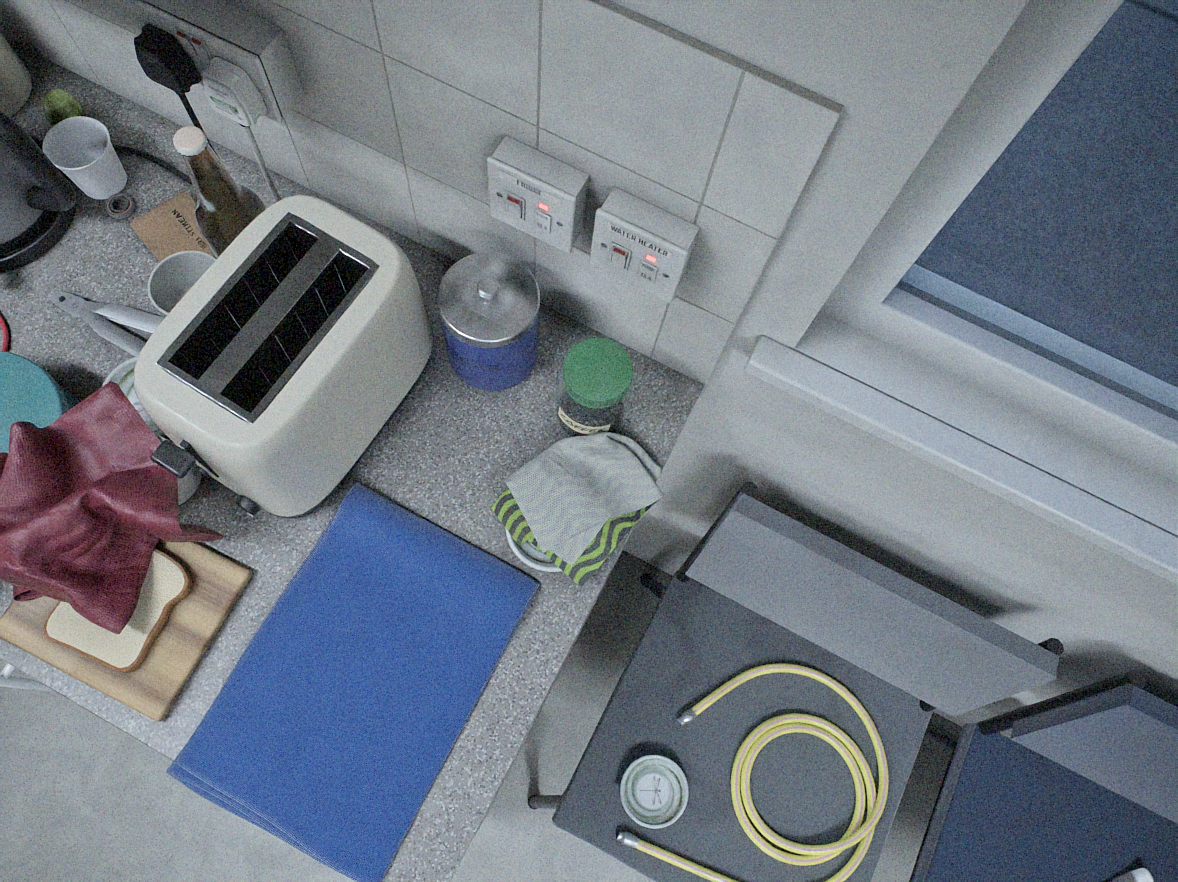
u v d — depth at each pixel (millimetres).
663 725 1280
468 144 798
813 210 668
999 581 1082
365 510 888
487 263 875
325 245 799
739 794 1244
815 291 754
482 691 860
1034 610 1107
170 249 996
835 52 536
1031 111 565
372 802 814
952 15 479
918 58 512
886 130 569
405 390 933
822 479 1074
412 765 828
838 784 1268
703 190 695
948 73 511
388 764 826
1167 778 1094
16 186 926
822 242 694
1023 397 826
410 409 954
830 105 565
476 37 667
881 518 1089
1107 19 493
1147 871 1237
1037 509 819
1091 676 1205
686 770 1261
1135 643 1049
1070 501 813
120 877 1581
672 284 775
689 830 1235
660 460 952
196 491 909
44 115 1051
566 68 649
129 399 929
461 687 855
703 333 889
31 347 951
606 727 1274
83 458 843
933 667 1127
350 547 891
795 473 1097
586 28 605
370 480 924
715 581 1232
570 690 1741
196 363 793
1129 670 1126
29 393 857
